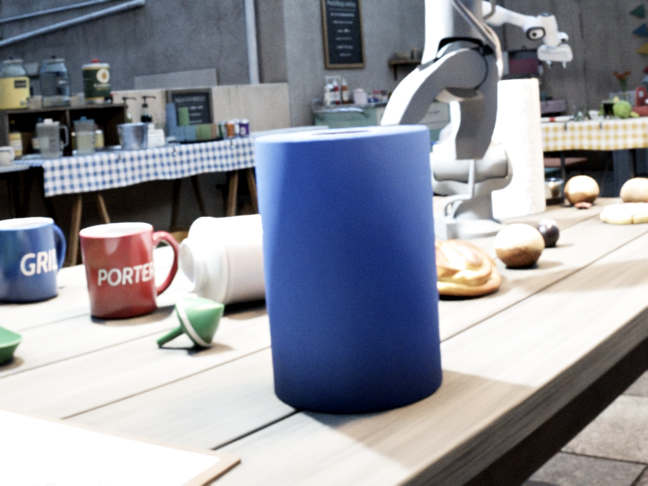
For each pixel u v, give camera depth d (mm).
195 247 906
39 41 8936
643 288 860
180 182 5628
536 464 721
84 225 5211
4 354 735
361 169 586
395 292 593
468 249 944
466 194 1271
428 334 612
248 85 6377
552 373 634
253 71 6822
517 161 1421
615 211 1258
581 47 8892
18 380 695
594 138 4462
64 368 729
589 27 8821
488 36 946
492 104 948
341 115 6637
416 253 605
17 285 990
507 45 9453
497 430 560
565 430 768
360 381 586
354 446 529
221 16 7144
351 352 587
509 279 968
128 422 592
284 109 6661
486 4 4637
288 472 495
